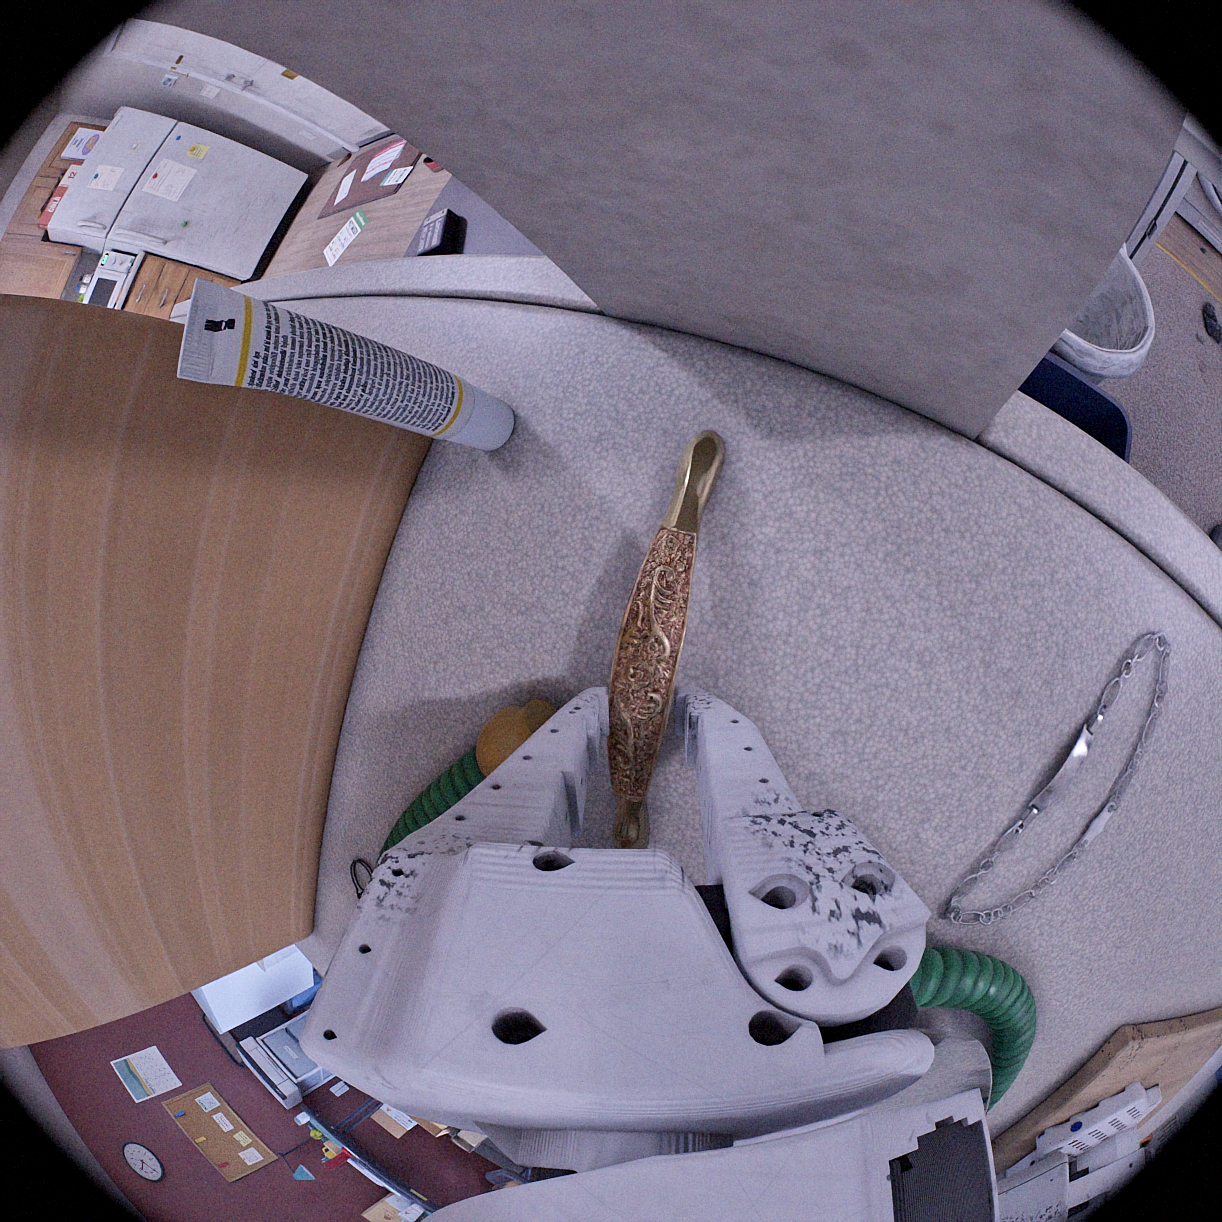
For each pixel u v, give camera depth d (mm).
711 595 125
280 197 1669
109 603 81
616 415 133
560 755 90
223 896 151
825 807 115
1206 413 444
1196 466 498
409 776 173
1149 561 74
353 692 184
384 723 177
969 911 95
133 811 101
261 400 98
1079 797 83
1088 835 79
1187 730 65
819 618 114
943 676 102
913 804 105
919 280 54
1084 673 84
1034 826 89
